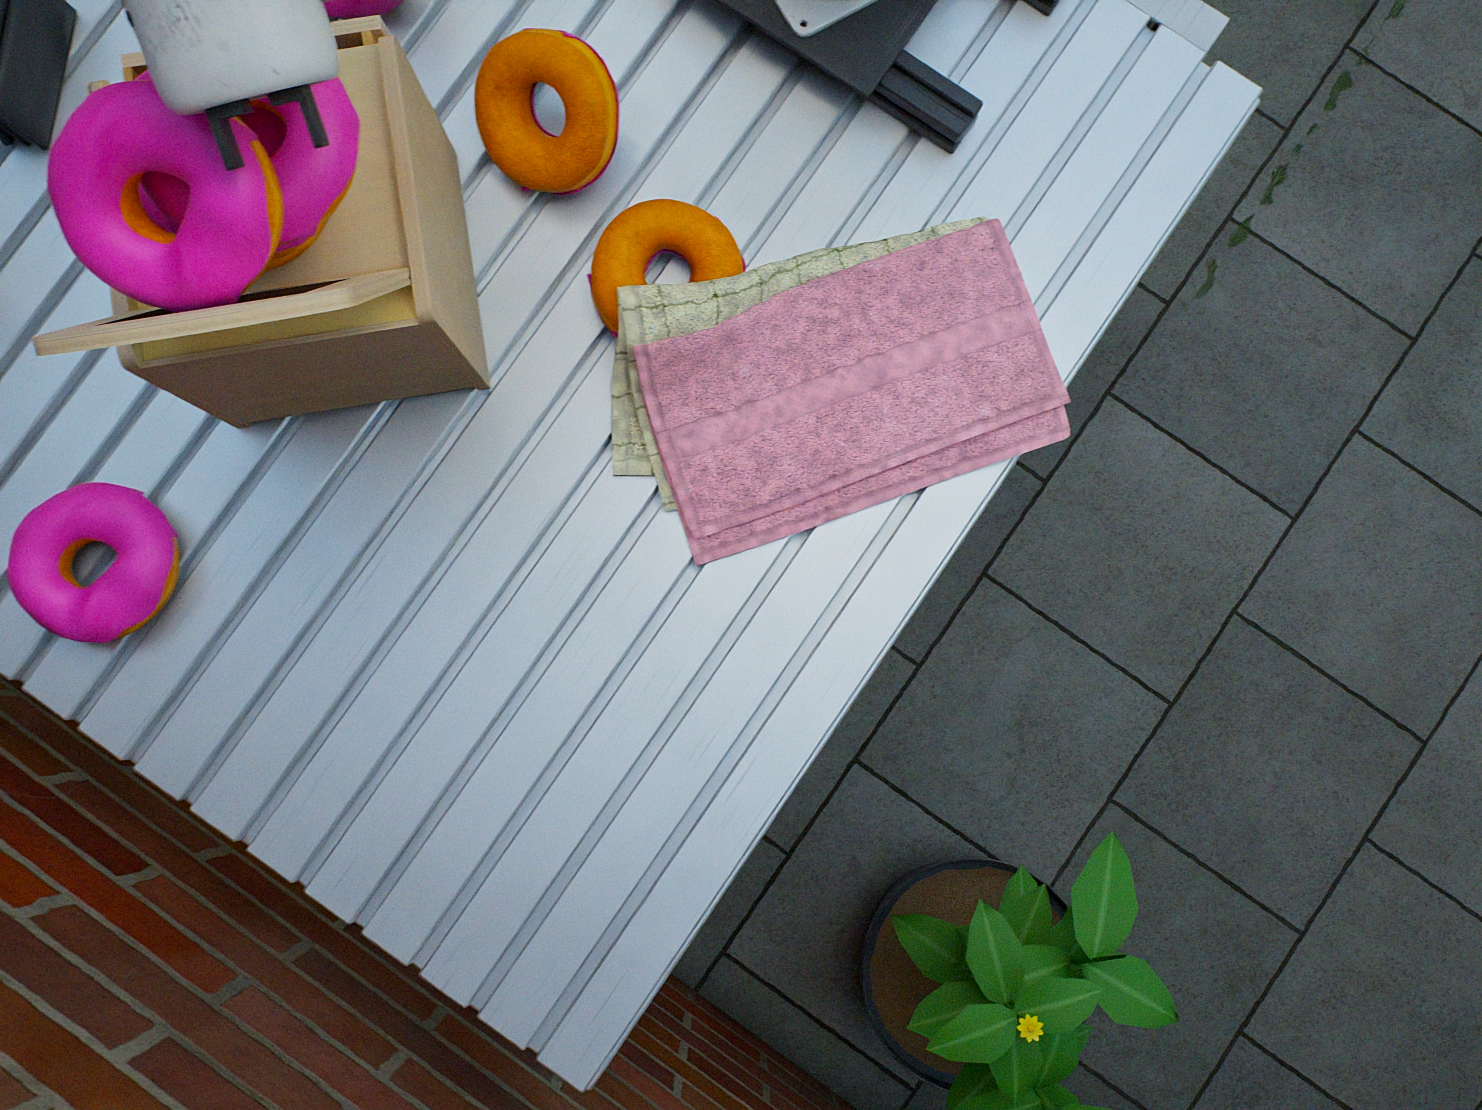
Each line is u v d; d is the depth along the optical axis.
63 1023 0.671
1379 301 1.740
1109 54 0.878
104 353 0.855
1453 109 1.769
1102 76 0.876
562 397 0.865
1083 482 1.714
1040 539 1.706
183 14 0.496
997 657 1.690
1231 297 1.741
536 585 0.840
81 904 0.801
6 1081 0.598
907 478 0.842
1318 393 1.727
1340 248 1.748
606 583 0.841
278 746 0.829
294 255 0.693
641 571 0.841
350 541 0.843
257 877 1.032
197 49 0.501
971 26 0.880
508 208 0.866
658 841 0.823
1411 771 1.676
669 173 0.869
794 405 0.837
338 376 0.769
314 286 0.676
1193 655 1.691
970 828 1.667
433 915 0.818
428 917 0.818
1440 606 1.698
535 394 0.853
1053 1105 1.235
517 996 0.813
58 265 0.861
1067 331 0.858
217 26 0.498
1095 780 1.674
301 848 0.822
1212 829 1.668
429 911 0.818
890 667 1.688
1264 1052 1.639
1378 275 1.744
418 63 0.876
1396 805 1.671
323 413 0.851
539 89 0.885
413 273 0.692
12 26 0.817
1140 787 1.673
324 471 0.847
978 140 0.871
